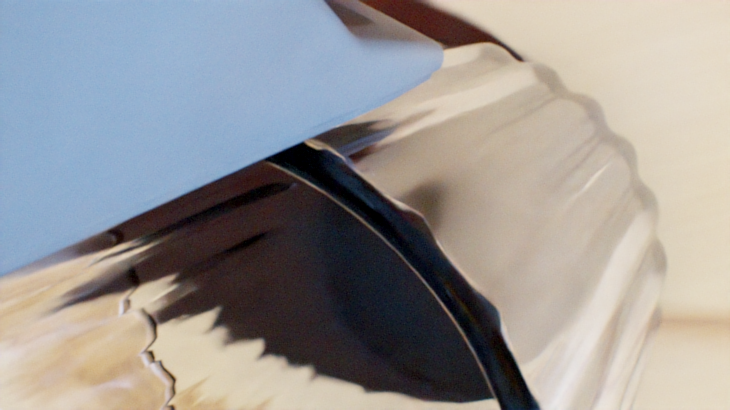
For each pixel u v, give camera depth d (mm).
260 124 71
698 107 176
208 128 64
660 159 179
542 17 181
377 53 88
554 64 182
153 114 56
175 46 54
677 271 181
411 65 99
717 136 176
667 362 184
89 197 54
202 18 55
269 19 64
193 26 55
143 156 57
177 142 61
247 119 69
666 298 182
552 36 181
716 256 179
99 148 52
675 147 178
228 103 64
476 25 185
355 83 86
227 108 65
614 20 178
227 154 69
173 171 62
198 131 62
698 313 181
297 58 71
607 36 178
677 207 180
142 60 52
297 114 77
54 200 51
